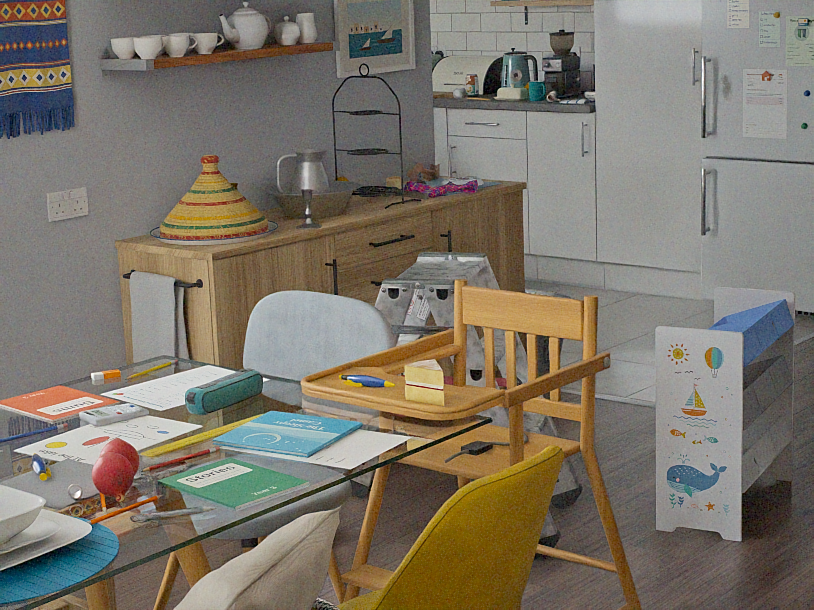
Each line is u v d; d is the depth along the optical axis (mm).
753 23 6849
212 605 2093
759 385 4581
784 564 4263
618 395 5935
